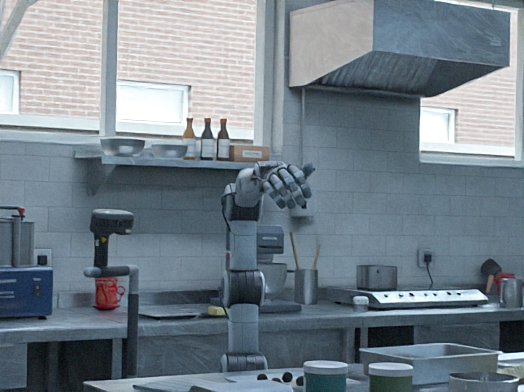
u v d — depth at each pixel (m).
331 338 4.404
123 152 4.399
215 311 4.204
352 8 4.651
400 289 4.879
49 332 3.727
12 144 4.381
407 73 5.278
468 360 2.742
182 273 4.775
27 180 4.413
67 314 4.200
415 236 5.449
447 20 4.738
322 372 2.298
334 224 5.194
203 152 4.682
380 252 5.336
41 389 4.442
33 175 4.426
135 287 3.665
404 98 5.414
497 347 4.799
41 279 3.965
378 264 5.330
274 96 5.109
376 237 5.323
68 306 4.481
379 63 5.149
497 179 5.734
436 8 4.706
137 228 4.664
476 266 5.658
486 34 4.855
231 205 3.192
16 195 4.389
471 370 2.750
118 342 3.894
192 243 4.801
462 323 4.696
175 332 3.976
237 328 3.143
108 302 4.397
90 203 4.553
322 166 5.159
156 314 4.069
